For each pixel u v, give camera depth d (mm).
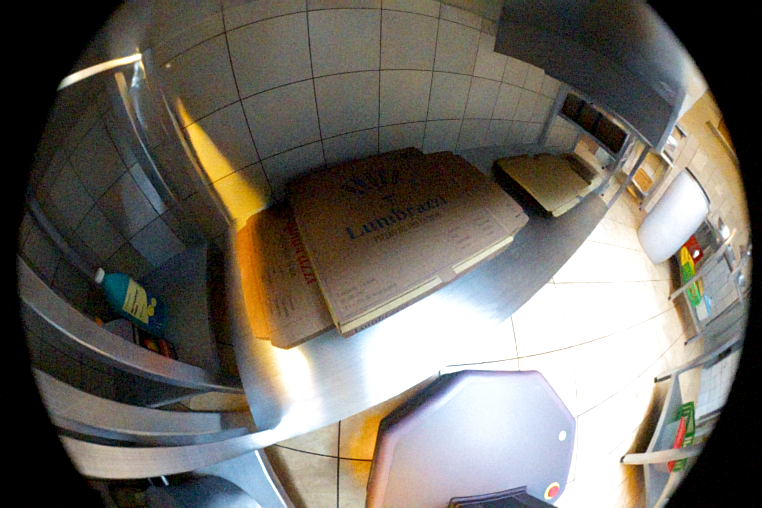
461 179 610
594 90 236
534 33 264
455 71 542
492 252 411
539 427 298
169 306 421
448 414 338
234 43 230
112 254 333
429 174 539
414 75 517
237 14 168
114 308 211
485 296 492
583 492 232
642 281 796
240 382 430
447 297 490
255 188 587
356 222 437
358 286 360
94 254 259
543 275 528
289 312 375
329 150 625
